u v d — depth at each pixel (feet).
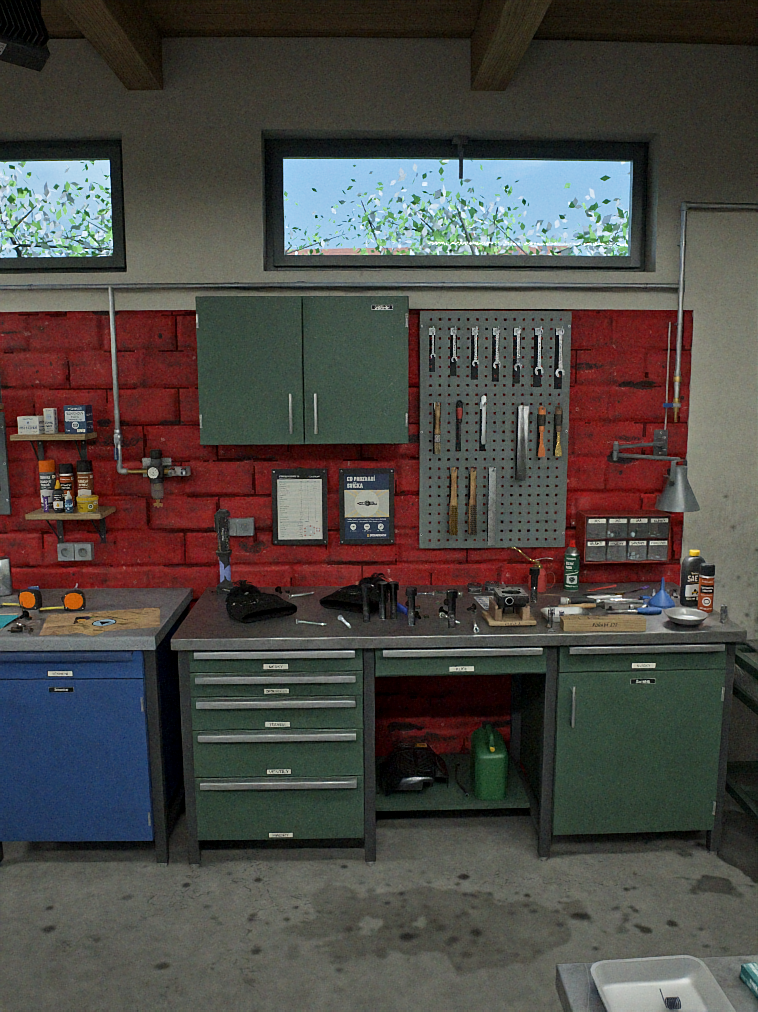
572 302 11.025
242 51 10.408
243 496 11.363
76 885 9.451
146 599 10.806
